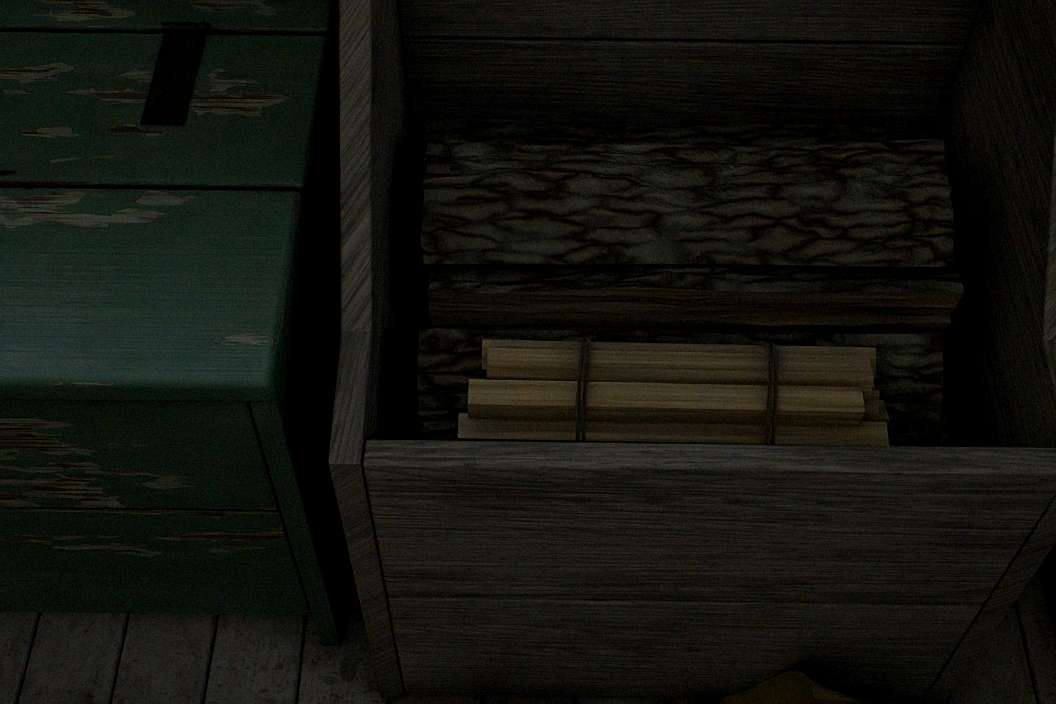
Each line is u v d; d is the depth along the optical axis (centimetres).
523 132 113.1
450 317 100.4
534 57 107.9
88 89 97.1
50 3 102.9
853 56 107.4
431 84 110.4
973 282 104.1
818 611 101.8
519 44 106.8
